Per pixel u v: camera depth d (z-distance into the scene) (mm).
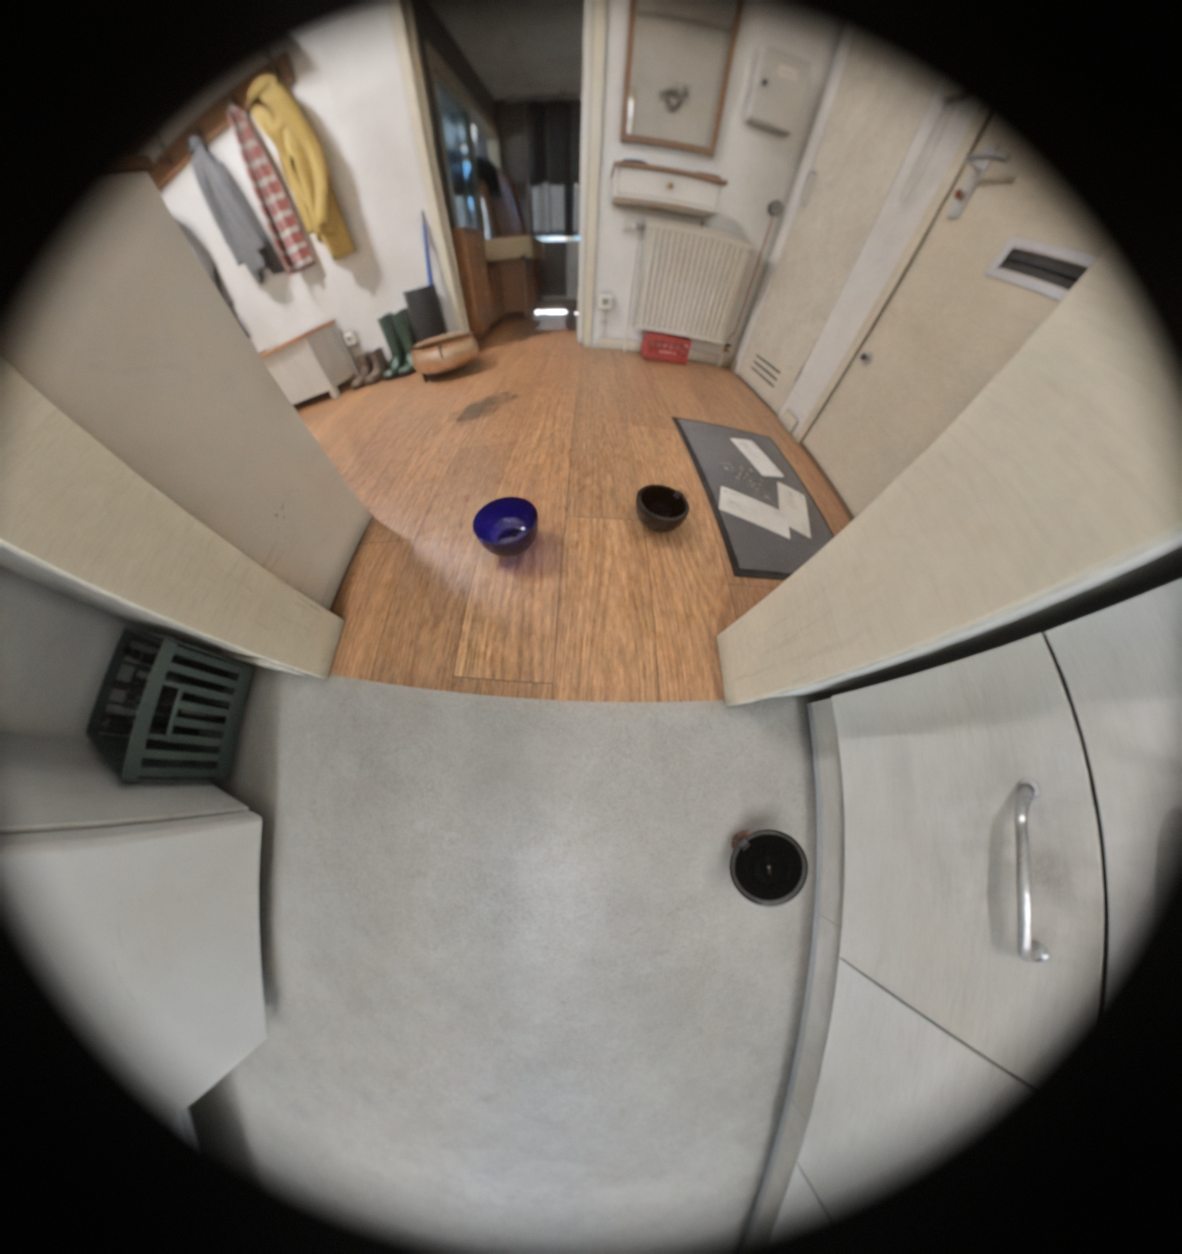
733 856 326
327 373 1019
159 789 176
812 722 434
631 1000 236
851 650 205
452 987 235
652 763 422
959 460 86
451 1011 210
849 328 480
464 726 440
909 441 430
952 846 111
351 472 753
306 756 388
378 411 973
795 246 499
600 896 327
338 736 413
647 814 387
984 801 97
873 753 248
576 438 787
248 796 330
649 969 264
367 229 517
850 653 206
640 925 303
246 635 274
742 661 417
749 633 401
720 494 683
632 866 350
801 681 276
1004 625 113
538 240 1386
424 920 289
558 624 522
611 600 545
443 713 448
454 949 270
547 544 599
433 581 558
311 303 754
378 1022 174
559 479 694
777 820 369
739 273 746
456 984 238
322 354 931
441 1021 197
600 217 629
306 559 442
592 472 710
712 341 1127
